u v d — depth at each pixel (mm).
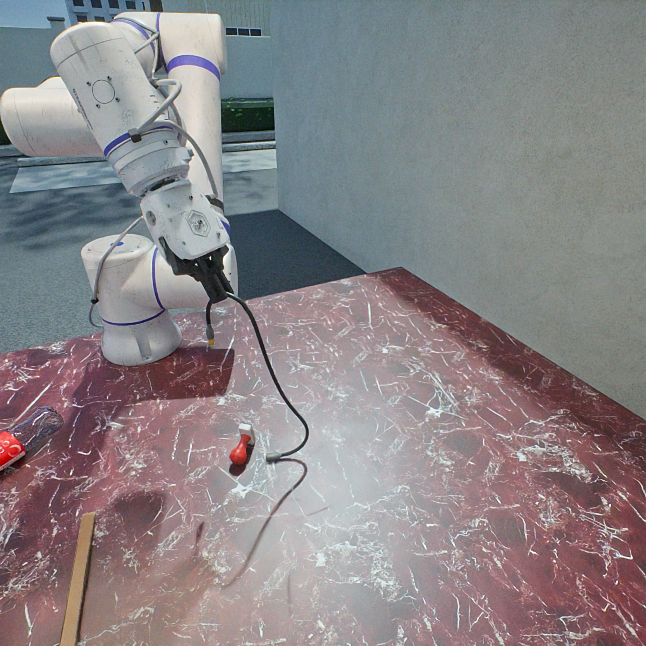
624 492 762
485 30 1820
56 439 847
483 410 936
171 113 656
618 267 1567
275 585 618
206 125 1024
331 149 3219
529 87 1706
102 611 586
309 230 3931
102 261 914
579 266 1700
